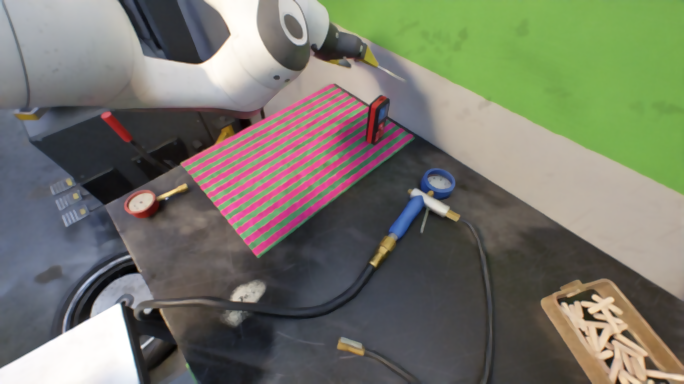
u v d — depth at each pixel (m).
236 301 0.466
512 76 0.495
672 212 0.435
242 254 0.537
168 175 0.653
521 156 0.565
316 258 0.532
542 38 0.434
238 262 0.527
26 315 1.273
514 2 0.435
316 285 0.502
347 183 0.634
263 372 0.424
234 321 0.466
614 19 0.367
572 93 0.445
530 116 0.510
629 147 0.429
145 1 1.168
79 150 1.145
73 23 0.182
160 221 0.579
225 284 0.503
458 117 0.623
